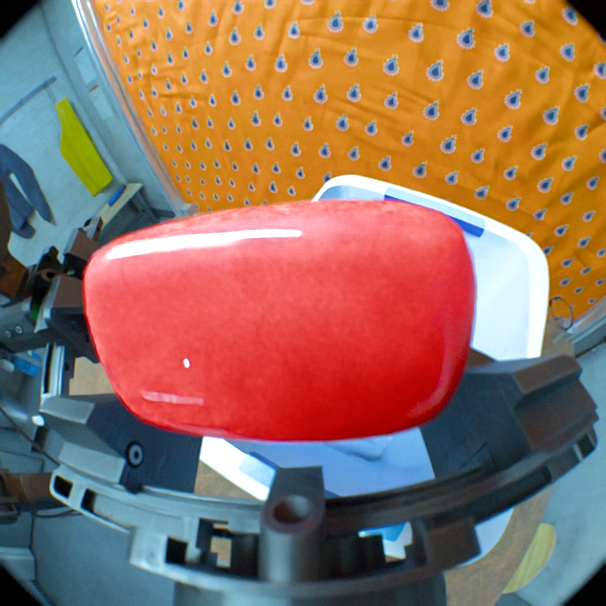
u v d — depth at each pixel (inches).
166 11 8.33
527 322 6.68
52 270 4.16
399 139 13.88
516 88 6.87
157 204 79.04
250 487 5.50
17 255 41.94
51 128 36.87
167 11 8.34
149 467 2.23
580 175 7.80
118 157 61.63
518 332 7.08
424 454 10.01
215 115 17.58
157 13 8.39
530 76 5.69
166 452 2.62
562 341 17.19
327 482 6.72
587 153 6.41
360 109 13.19
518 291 7.96
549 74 4.73
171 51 12.06
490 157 11.43
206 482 16.35
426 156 13.96
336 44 9.69
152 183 68.48
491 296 10.43
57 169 45.69
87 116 46.08
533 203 11.81
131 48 11.57
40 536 25.53
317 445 13.90
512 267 8.76
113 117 45.65
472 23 5.11
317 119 15.11
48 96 29.52
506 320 8.28
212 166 23.63
